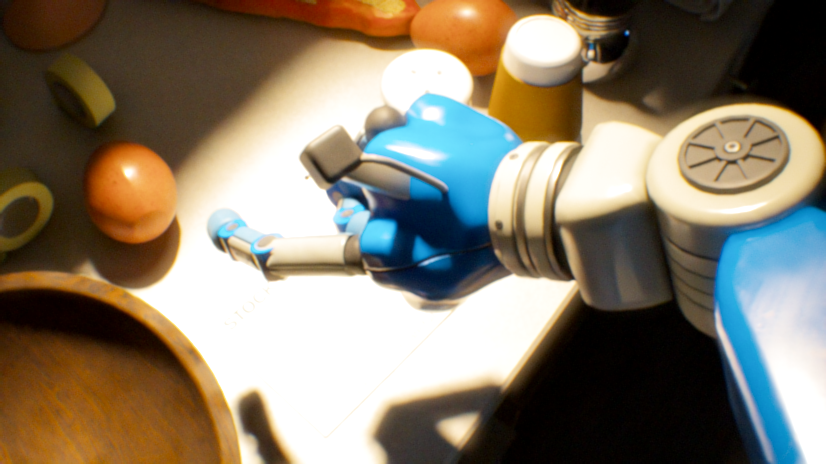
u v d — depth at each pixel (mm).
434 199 377
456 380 527
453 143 385
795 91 1803
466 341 540
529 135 554
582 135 619
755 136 318
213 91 640
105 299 477
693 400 1454
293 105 633
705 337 1513
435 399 521
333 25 659
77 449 489
